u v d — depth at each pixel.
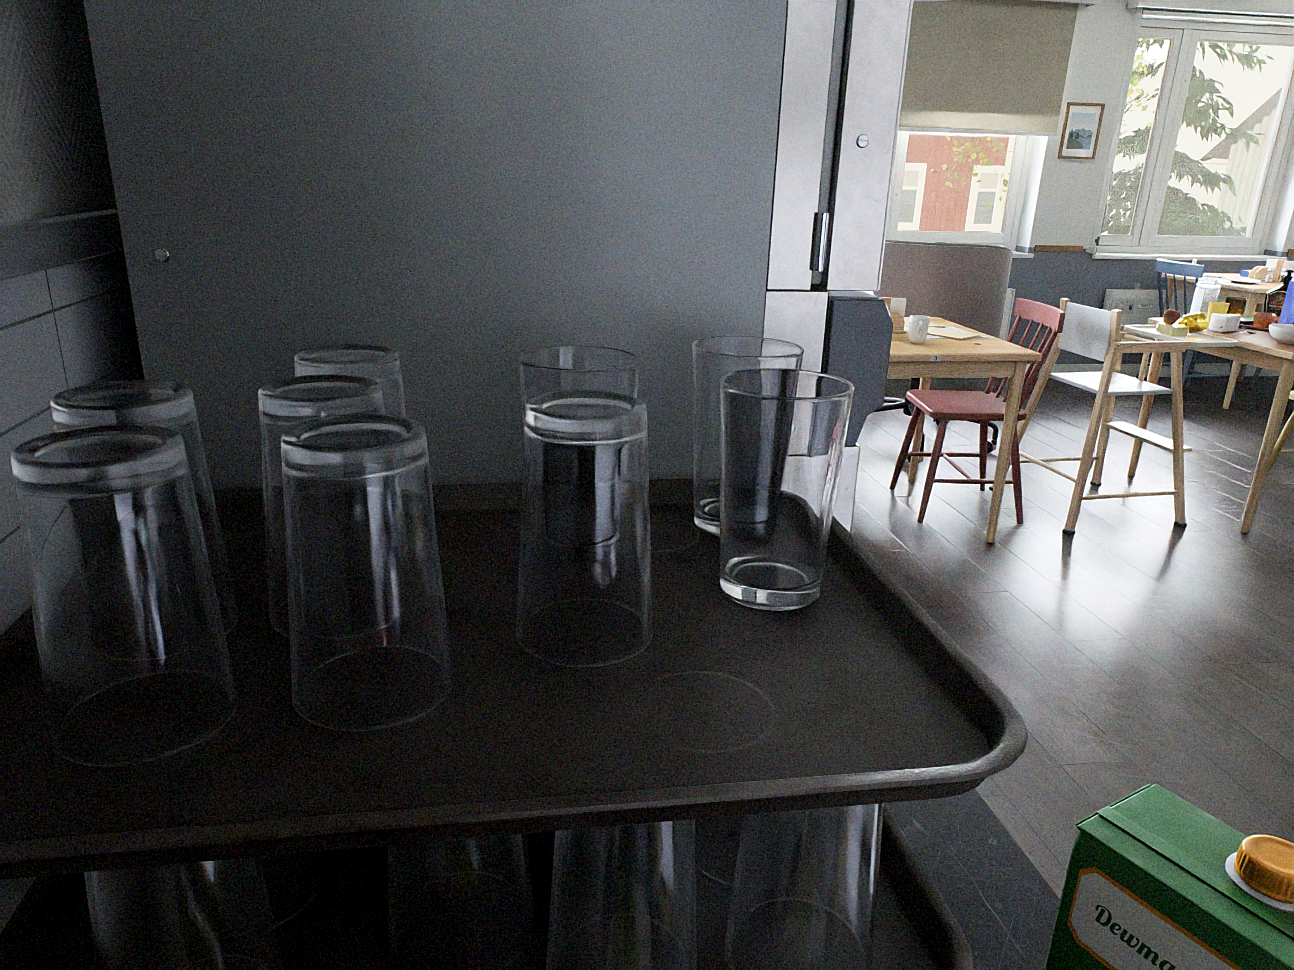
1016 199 6.118
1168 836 0.383
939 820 0.676
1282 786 2.154
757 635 0.435
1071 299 6.255
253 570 0.486
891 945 0.412
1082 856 0.387
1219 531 3.703
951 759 0.348
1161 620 2.941
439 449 0.582
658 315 0.575
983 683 0.376
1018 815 2.025
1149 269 6.270
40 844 0.274
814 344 0.597
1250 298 5.455
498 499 0.583
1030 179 6.040
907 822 0.673
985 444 3.974
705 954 0.404
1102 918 0.383
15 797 0.313
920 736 0.362
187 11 0.482
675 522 0.570
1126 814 0.395
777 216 0.565
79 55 0.570
